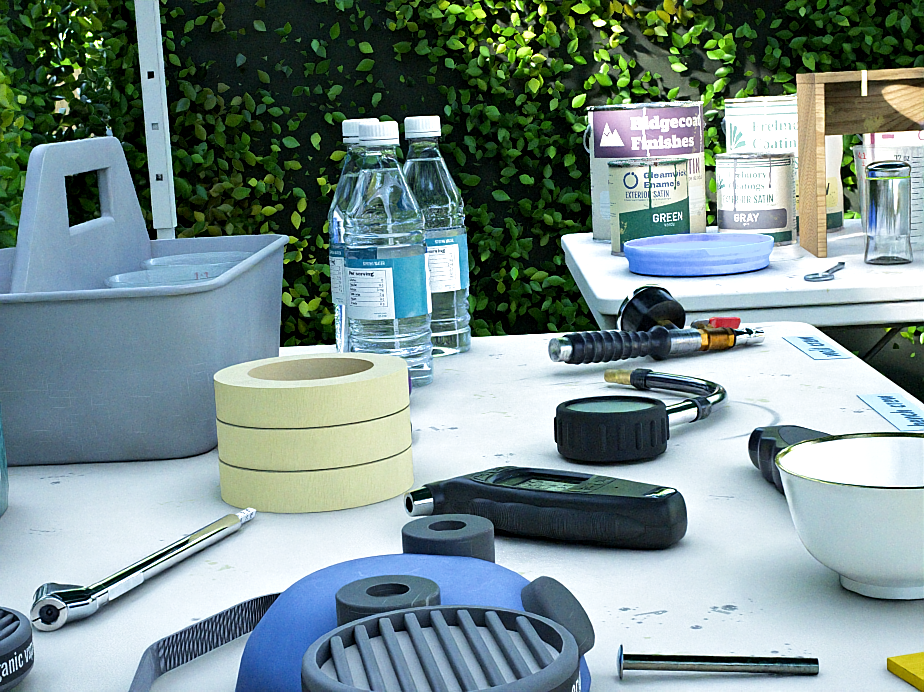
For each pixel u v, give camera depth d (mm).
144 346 1035
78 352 1038
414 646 446
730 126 2295
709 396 1082
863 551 684
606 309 1734
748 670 623
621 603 720
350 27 3127
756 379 1225
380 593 583
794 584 733
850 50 3131
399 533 853
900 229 1865
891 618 682
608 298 1731
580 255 2157
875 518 675
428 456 1028
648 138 2238
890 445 765
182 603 754
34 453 1057
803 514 704
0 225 2503
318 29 3161
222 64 3173
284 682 585
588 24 3157
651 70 3170
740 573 754
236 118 3157
